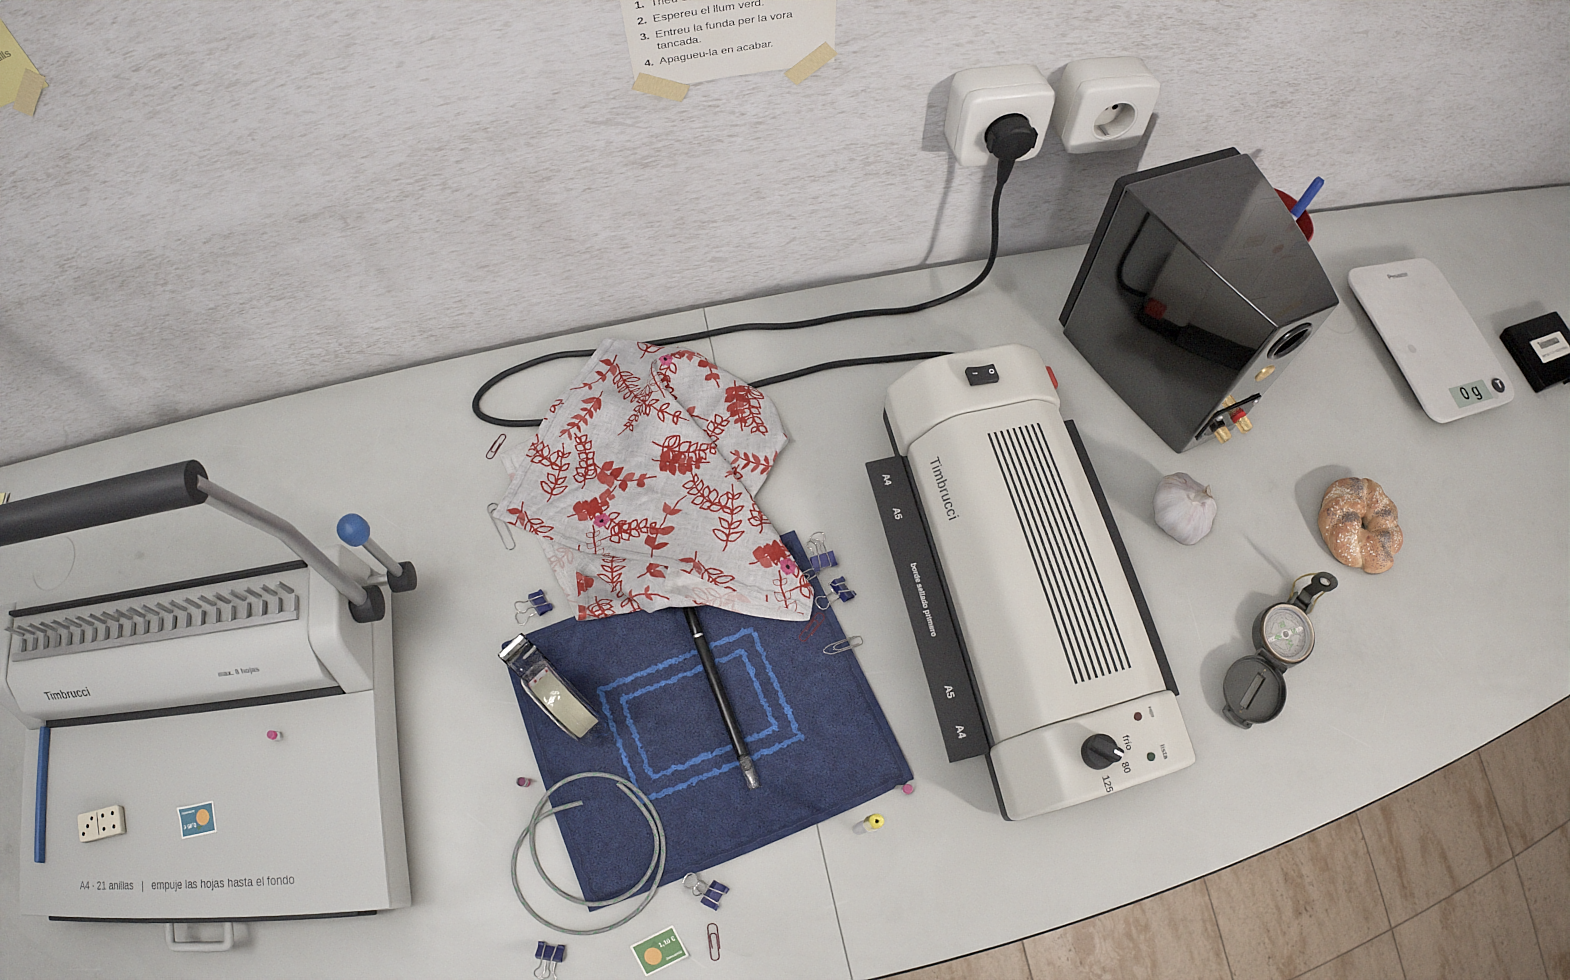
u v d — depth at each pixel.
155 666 0.540
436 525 0.700
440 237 0.660
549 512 0.701
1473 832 1.248
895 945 0.528
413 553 0.688
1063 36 0.601
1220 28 0.610
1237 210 0.589
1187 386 0.649
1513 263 0.817
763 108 0.618
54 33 0.402
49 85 0.430
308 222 0.608
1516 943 1.121
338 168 0.572
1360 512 0.646
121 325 0.641
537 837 0.572
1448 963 1.130
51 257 0.552
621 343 0.770
